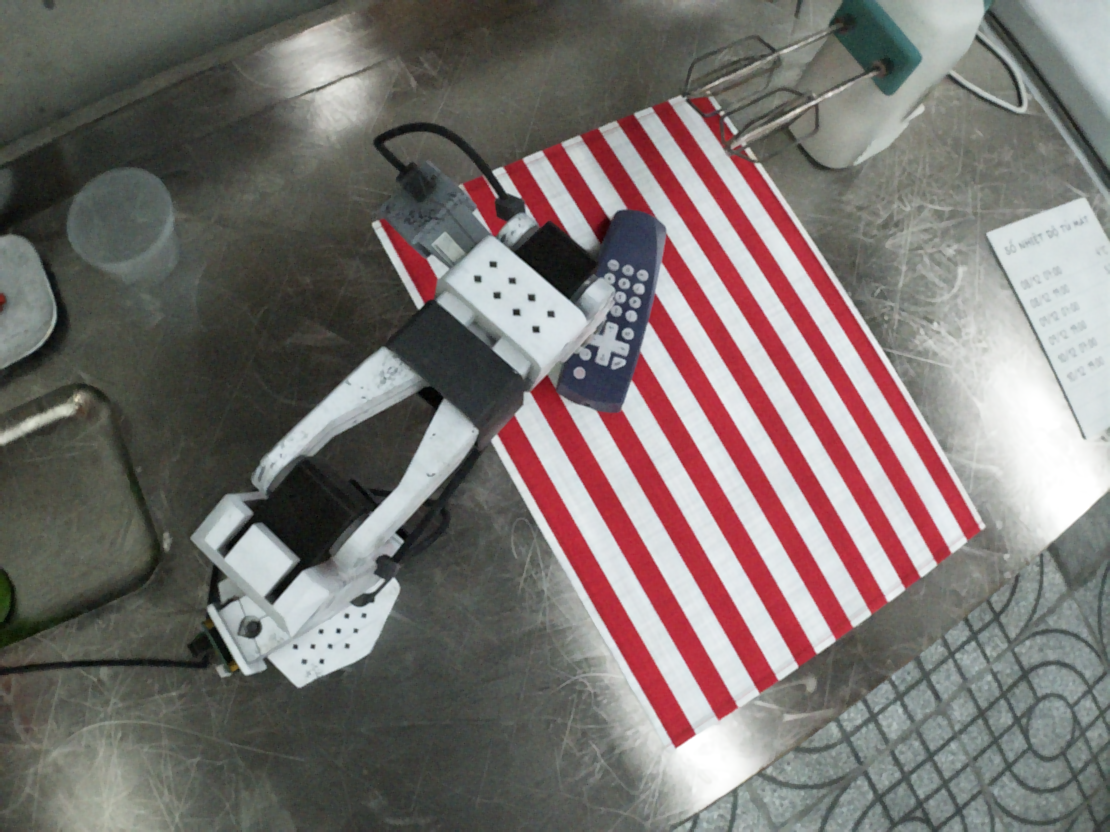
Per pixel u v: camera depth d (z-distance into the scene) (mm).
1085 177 720
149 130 558
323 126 615
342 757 499
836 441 601
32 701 477
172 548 518
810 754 1376
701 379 599
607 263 590
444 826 496
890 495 596
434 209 390
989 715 1437
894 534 588
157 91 529
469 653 528
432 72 641
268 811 483
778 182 658
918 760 1396
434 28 630
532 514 557
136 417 537
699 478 579
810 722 545
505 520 555
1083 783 1423
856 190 668
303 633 471
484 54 653
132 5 490
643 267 593
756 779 1352
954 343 642
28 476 513
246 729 495
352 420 319
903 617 574
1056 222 694
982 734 1425
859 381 617
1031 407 638
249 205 590
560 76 656
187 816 474
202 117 579
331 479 295
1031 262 675
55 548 503
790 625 559
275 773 490
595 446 575
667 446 582
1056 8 787
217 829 475
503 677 527
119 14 491
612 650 539
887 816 1361
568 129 643
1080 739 1447
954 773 1398
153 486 527
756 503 580
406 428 562
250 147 602
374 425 560
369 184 607
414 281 589
